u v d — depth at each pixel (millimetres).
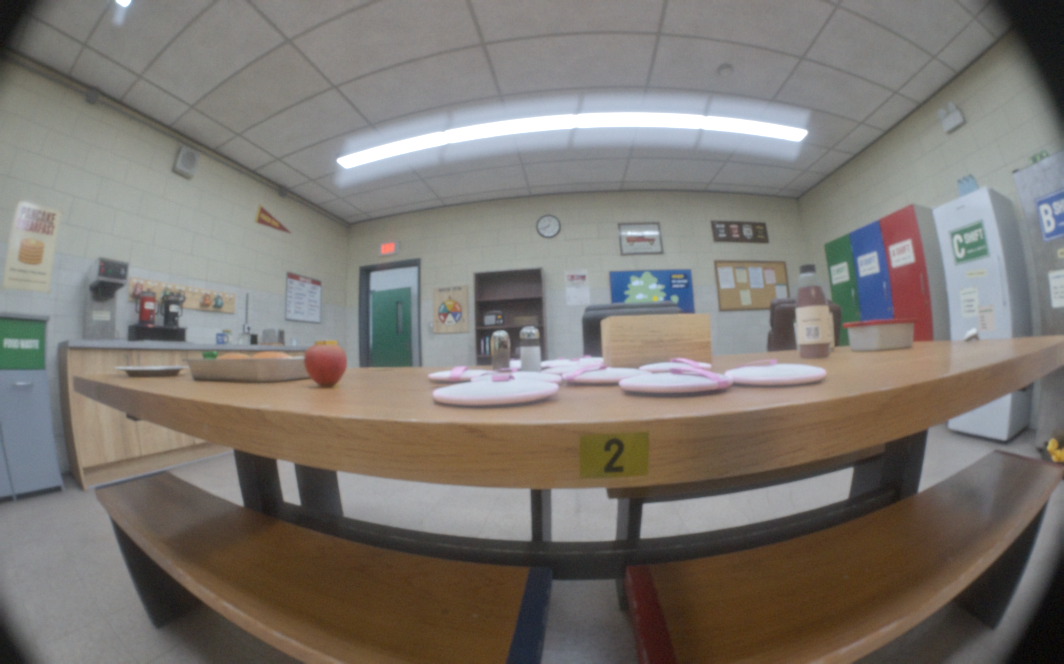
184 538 393
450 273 4636
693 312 4028
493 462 222
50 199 742
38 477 522
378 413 255
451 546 670
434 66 2016
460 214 4648
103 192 1219
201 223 2326
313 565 439
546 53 1942
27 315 575
